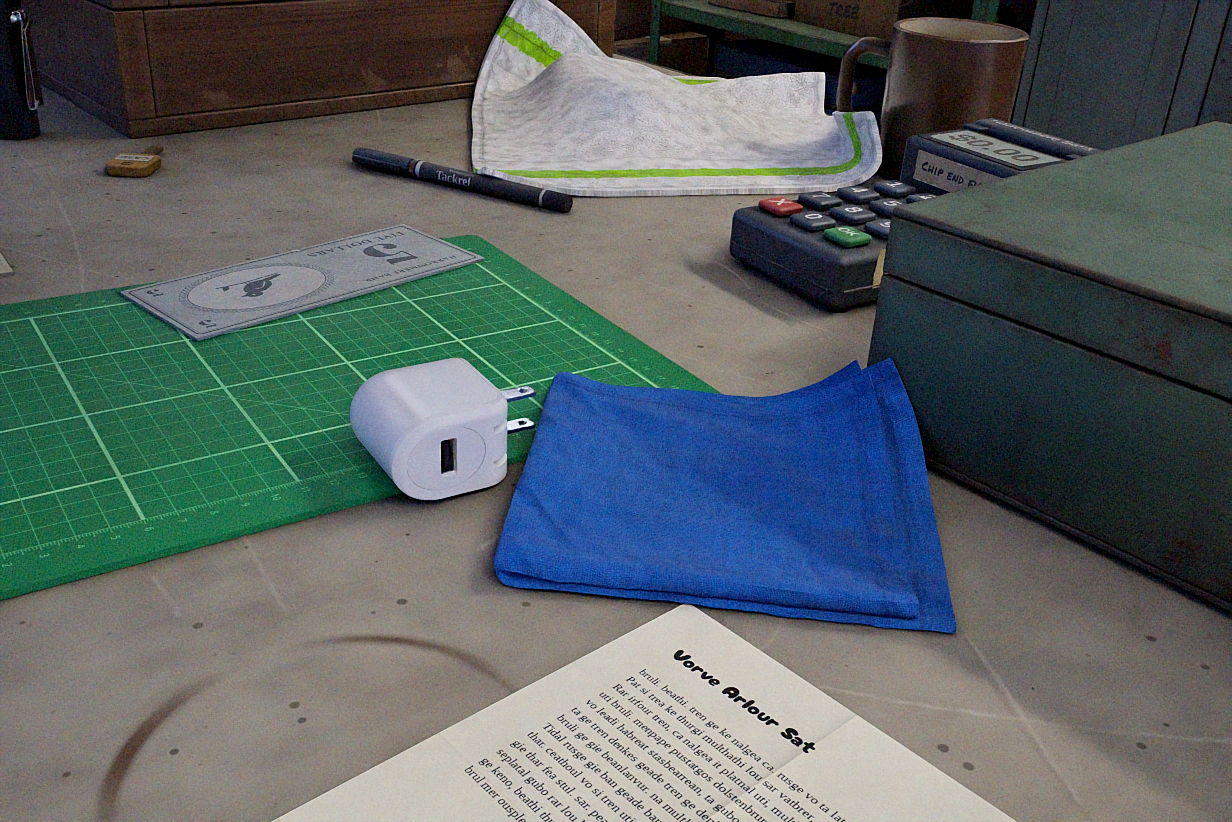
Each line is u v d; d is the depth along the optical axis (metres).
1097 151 0.627
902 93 0.749
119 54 0.750
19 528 0.374
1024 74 2.165
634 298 0.577
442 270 0.585
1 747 0.296
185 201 0.671
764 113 0.910
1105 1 2.017
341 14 0.832
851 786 0.296
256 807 0.282
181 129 0.792
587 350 0.513
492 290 0.569
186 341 0.501
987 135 0.662
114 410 0.445
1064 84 2.108
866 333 0.552
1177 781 0.305
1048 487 0.402
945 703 0.327
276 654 0.331
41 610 0.343
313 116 0.848
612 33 0.989
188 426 0.437
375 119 0.853
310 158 0.758
